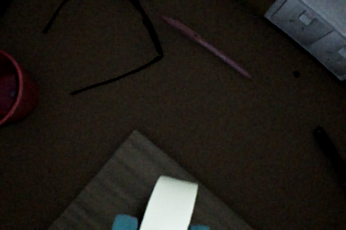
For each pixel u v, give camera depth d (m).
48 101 0.444
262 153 0.338
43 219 0.443
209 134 0.364
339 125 0.297
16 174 0.460
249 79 0.345
